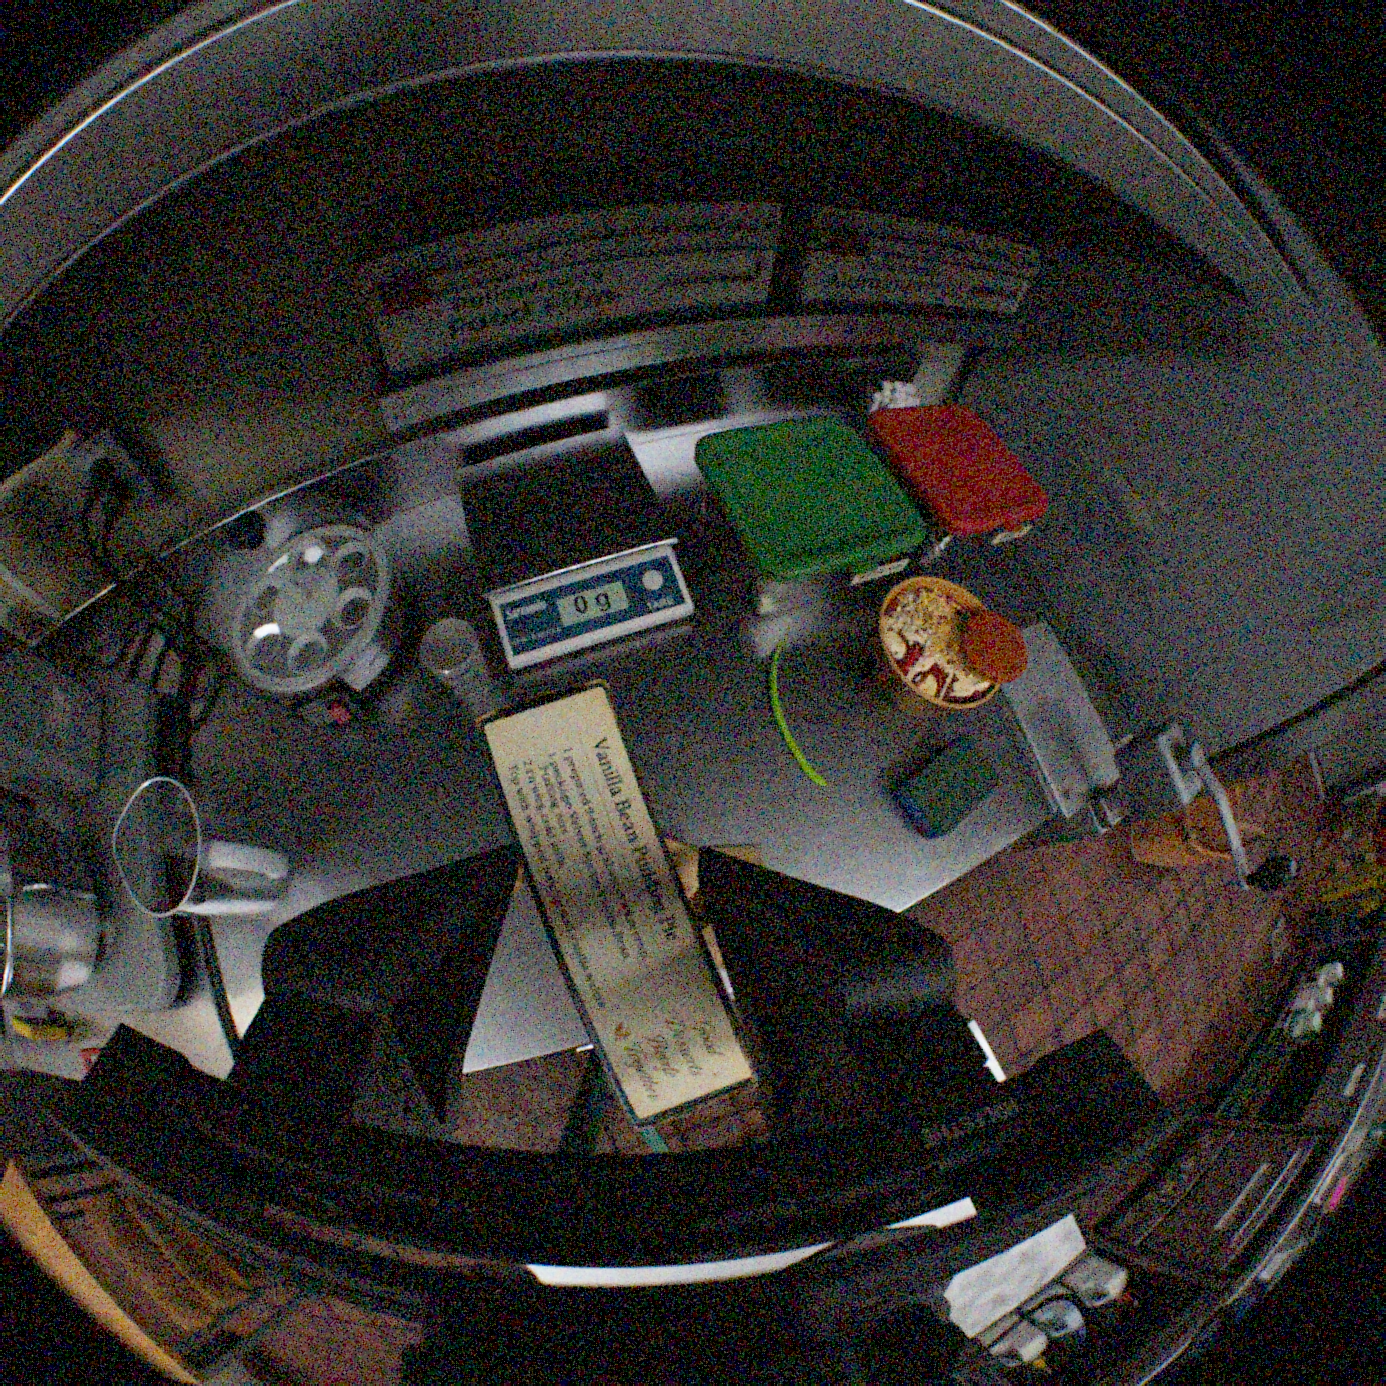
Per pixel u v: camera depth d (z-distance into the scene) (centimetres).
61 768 32.0
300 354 38.0
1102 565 59.8
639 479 56.0
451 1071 7.9
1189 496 42.1
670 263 33.4
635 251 31.6
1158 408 41.5
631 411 60.4
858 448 53.1
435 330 31.7
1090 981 116.5
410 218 28.1
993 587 60.1
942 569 60.5
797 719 51.8
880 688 53.4
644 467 64.1
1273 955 109.9
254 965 38.0
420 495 59.2
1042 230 35.1
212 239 22.6
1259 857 130.1
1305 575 28.4
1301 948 107.4
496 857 11.9
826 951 7.0
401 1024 8.3
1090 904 126.9
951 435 56.5
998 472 54.6
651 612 52.8
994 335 47.3
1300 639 30.8
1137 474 48.7
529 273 30.5
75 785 34.5
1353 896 90.6
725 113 30.0
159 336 26.8
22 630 38.0
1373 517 16.6
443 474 57.9
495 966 41.1
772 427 53.4
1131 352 41.3
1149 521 49.5
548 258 29.4
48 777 30.7
